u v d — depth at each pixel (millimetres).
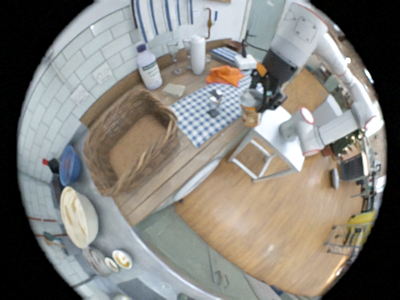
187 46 421
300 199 1174
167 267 282
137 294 227
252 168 1312
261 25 590
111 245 287
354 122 138
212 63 596
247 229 1095
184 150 418
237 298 273
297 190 1216
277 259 912
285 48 104
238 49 587
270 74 189
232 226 1112
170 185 380
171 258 387
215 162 731
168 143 340
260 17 466
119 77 422
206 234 1087
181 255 482
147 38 225
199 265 498
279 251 956
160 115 386
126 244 299
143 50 308
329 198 1126
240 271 777
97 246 269
